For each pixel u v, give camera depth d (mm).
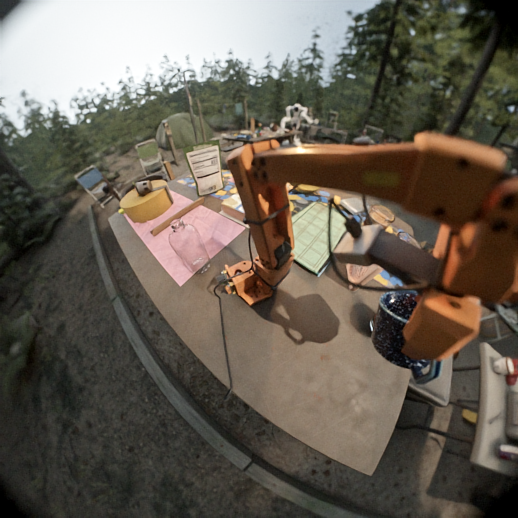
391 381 170
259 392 186
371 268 225
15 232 1205
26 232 1487
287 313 266
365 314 254
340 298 279
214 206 477
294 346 229
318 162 64
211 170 463
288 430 148
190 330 246
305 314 263
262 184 122
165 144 4491
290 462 507
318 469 453
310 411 163
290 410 167
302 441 135
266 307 274
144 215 419
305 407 168
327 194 531
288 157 74
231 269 240
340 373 195
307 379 195
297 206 471
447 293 50
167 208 474
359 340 225
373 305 263
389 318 114
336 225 400
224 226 412
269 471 439
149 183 398
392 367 185
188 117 4457
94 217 2147
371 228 99
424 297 59
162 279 311
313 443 131
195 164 423
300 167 73
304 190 493
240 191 129
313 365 208
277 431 648
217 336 241
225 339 239
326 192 541
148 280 308
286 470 472
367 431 128
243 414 724
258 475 416
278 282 225
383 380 174
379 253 85
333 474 411
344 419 148
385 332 118
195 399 772
